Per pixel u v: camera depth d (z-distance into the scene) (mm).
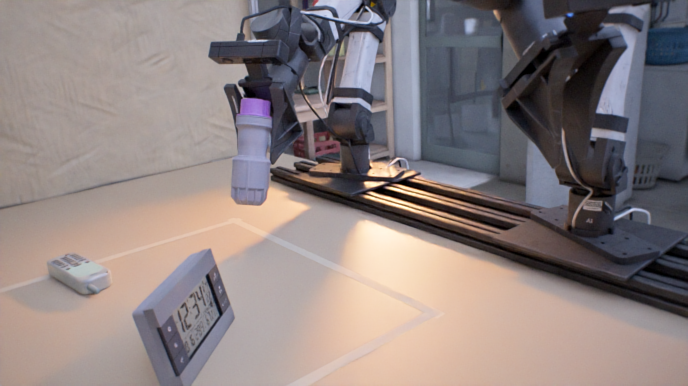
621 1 463
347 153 1168
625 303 704
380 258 874
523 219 915
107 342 684
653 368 578
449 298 741
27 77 1221
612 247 755
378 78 5073
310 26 979
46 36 1235
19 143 1235
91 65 1308
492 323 677
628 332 642
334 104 1148
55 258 886
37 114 1246
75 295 811
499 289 757
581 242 790
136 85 1376
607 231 796
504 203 995
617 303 705
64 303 789
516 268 814
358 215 1066
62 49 1261
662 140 3993
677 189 3861
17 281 868
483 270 814
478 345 634
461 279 791
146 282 839
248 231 1018
